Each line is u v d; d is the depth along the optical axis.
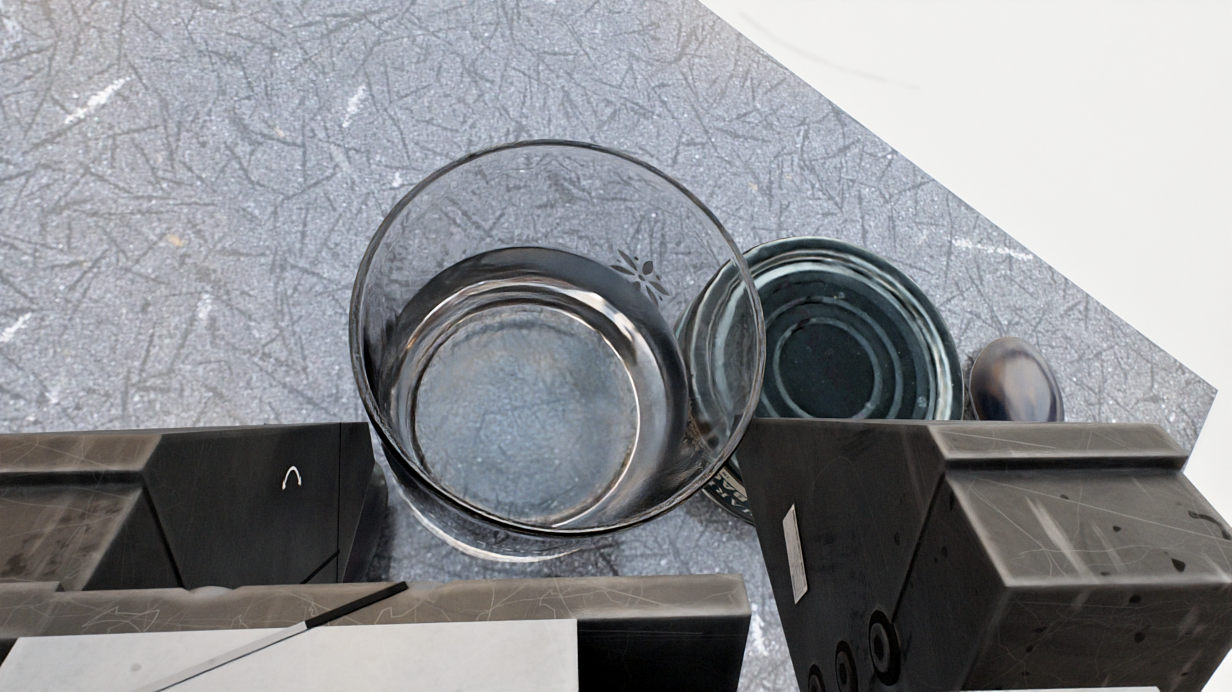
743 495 0.233
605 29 0.298
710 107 0.297
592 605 0.066
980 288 0.297
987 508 0.081
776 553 0.149
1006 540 0.078
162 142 0.252
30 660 0.060
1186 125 0.345
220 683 0.059
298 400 0.237
